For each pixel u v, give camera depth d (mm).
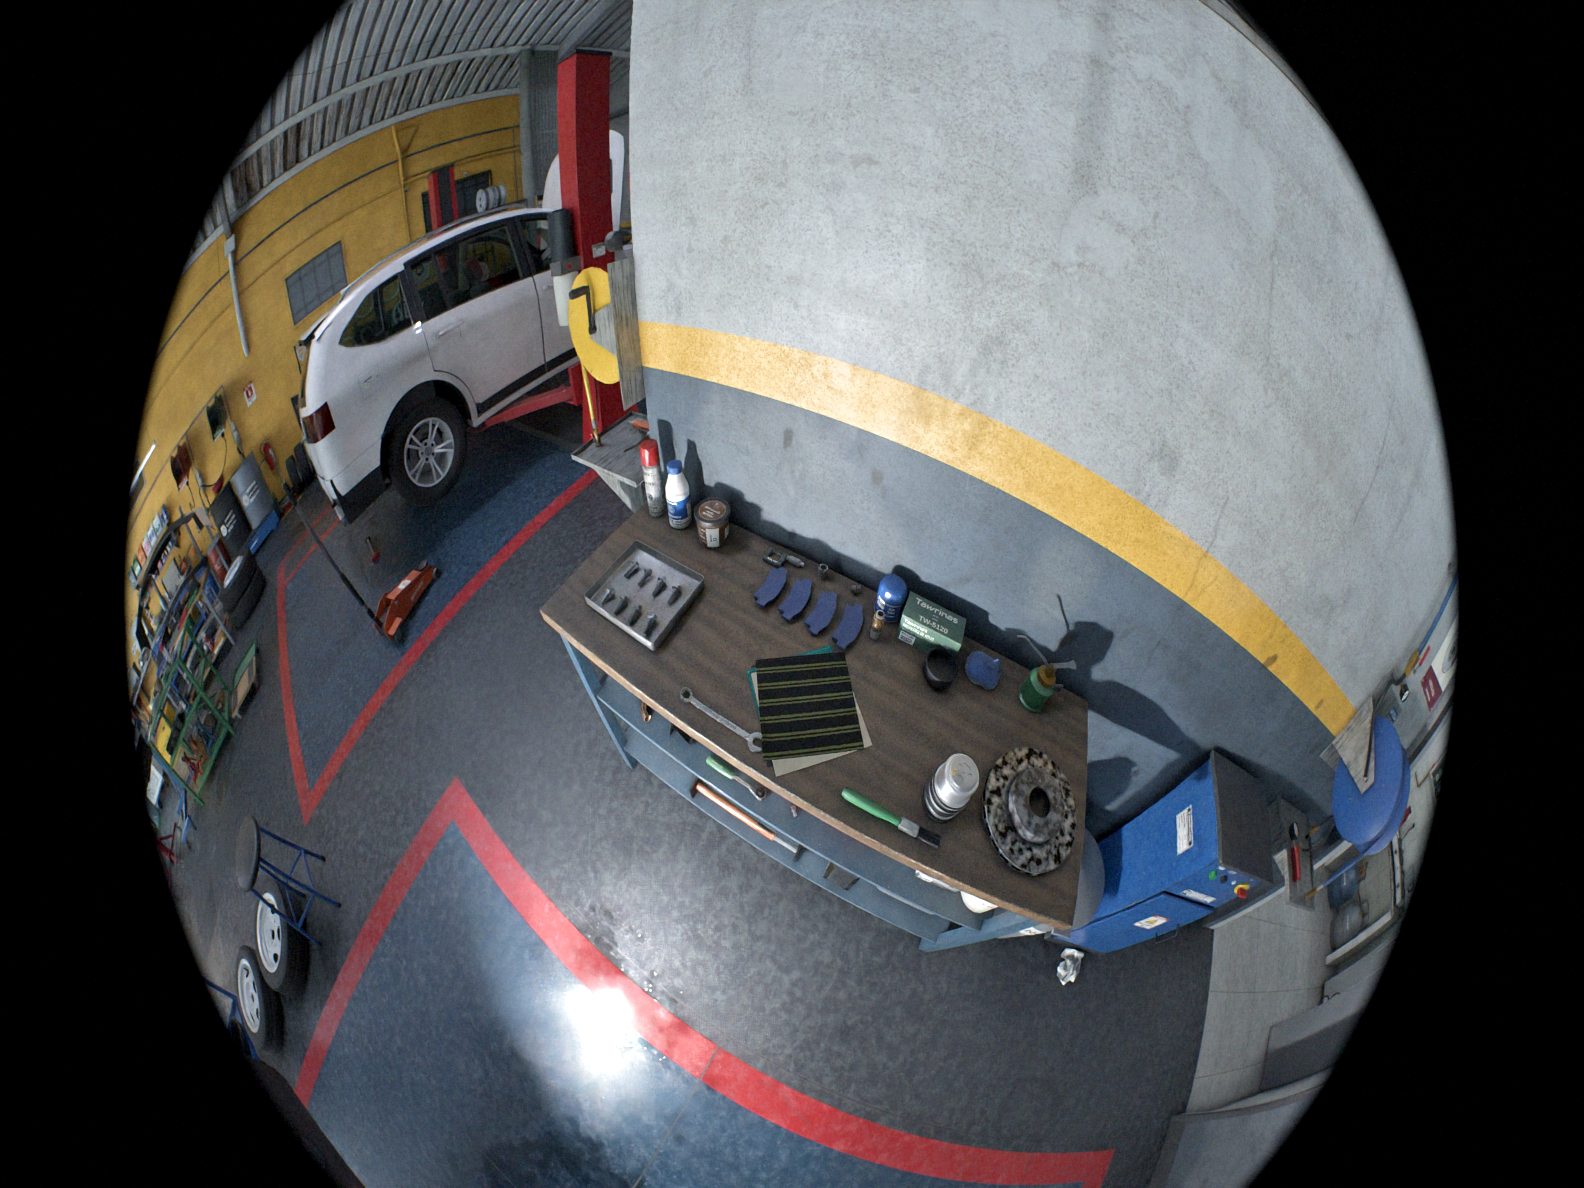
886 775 782
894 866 986
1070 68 244
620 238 799
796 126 522
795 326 789
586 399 2793
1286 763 534
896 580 988
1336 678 334
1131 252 383
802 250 681
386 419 1622
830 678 910
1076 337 526
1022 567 837
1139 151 267
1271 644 491
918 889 946
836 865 1095
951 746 826
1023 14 215
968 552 894
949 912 903
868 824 720
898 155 493
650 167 669
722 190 658
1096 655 837
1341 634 301
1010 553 836
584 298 988
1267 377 301
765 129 544
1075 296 487
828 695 883
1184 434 480
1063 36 208
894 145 483
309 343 972
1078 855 660
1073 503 693
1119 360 498
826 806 739
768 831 1292
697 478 1199
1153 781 913
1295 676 453
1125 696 841
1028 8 202
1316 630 371
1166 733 809
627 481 1229
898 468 870
